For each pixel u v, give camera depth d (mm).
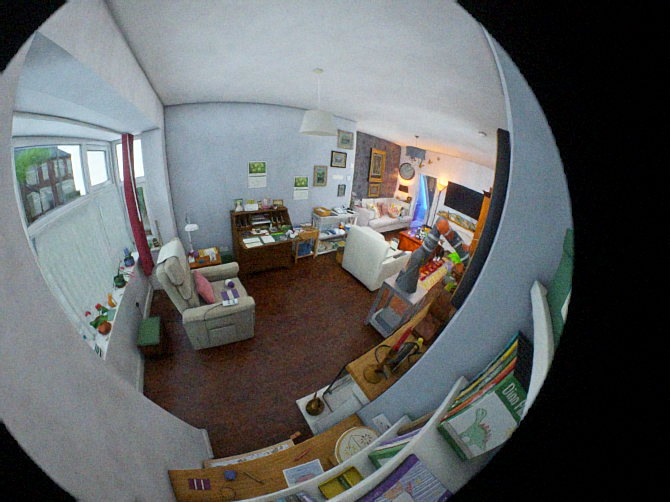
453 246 1089
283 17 456
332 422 813
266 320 2233
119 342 1242
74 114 526
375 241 2332
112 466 119
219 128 2281
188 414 1152
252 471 354
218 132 2305
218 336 1701
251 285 2851
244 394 1390
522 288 83
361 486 80
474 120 736
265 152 2666
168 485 223
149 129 1683
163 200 2181
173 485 236
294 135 2673
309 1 300
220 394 1376
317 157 2979
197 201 2663
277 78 1361
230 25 522
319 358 1716
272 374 1584
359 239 2625
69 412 133
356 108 2026
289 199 3176
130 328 1556
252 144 2546
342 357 1691
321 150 2940
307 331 2056
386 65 717
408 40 342
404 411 320
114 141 1690
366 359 645
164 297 2543
